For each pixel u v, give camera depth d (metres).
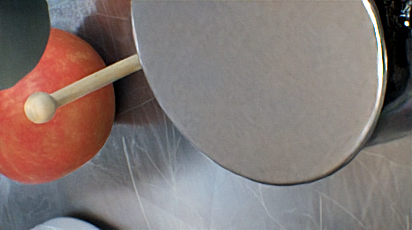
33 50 0.084
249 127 0.214
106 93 0.412
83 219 0.509
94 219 0.501
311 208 0.381
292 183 0.212
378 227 0.359
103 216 0.493
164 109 0.233
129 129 0.445
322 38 0.188
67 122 0.392
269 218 0.402
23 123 0.385
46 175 0.406
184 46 0.218
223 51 0.210
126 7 0.410
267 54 0.201
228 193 0.414
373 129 0.190
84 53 0.405
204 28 0.211
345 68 0.187
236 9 0.202
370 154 0.347
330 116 0.196
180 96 0.226
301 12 0.189
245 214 0.411
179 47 0.219
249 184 0.401
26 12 0.082
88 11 0.430
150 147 0.439
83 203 0.502
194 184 0.428
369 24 0.179
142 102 0.430
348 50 0.185
